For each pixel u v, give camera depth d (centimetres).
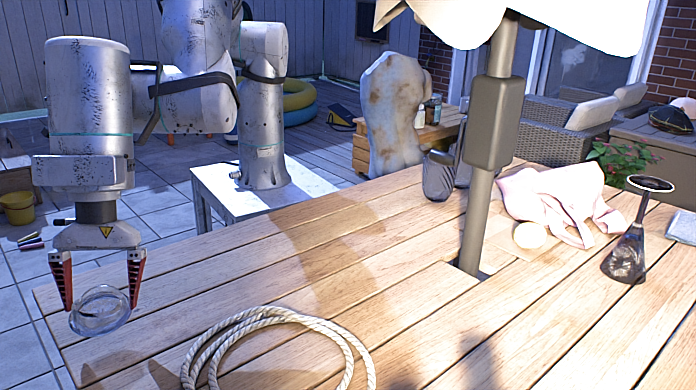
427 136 297.8
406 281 82.5
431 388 60.8
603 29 55.1
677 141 228.2
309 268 85.2
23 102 419.2
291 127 425.0
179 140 380.0
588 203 103.5
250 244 92.1
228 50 74.0
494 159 75.7
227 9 74.2
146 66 68.8
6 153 271.3
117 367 62.0
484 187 79.9
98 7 434.2
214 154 353.0
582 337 72.6
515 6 55.5
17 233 237.1
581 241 97.6
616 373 64.1
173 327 69.5
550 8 54.9
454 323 72.7
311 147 375.4
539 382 62.3
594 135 253.6
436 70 497.5
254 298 76.6
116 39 453.2
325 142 388.2
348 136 405.4
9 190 253.7
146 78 66.8
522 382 62.2
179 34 69.0
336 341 67.4
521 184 103.6
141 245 231.3
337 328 69.3
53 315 70.8
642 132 239.6
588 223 105.6
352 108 495.0
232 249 90.7
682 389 61.8
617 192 122.7
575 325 73.2
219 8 72.4
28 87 418.1
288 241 93.7
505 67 71.9
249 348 66.2
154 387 59.2
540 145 265.7
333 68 617.6
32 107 425.1
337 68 611.8
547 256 91.9
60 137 57.7
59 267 62.4
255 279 81.4
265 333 69.2
